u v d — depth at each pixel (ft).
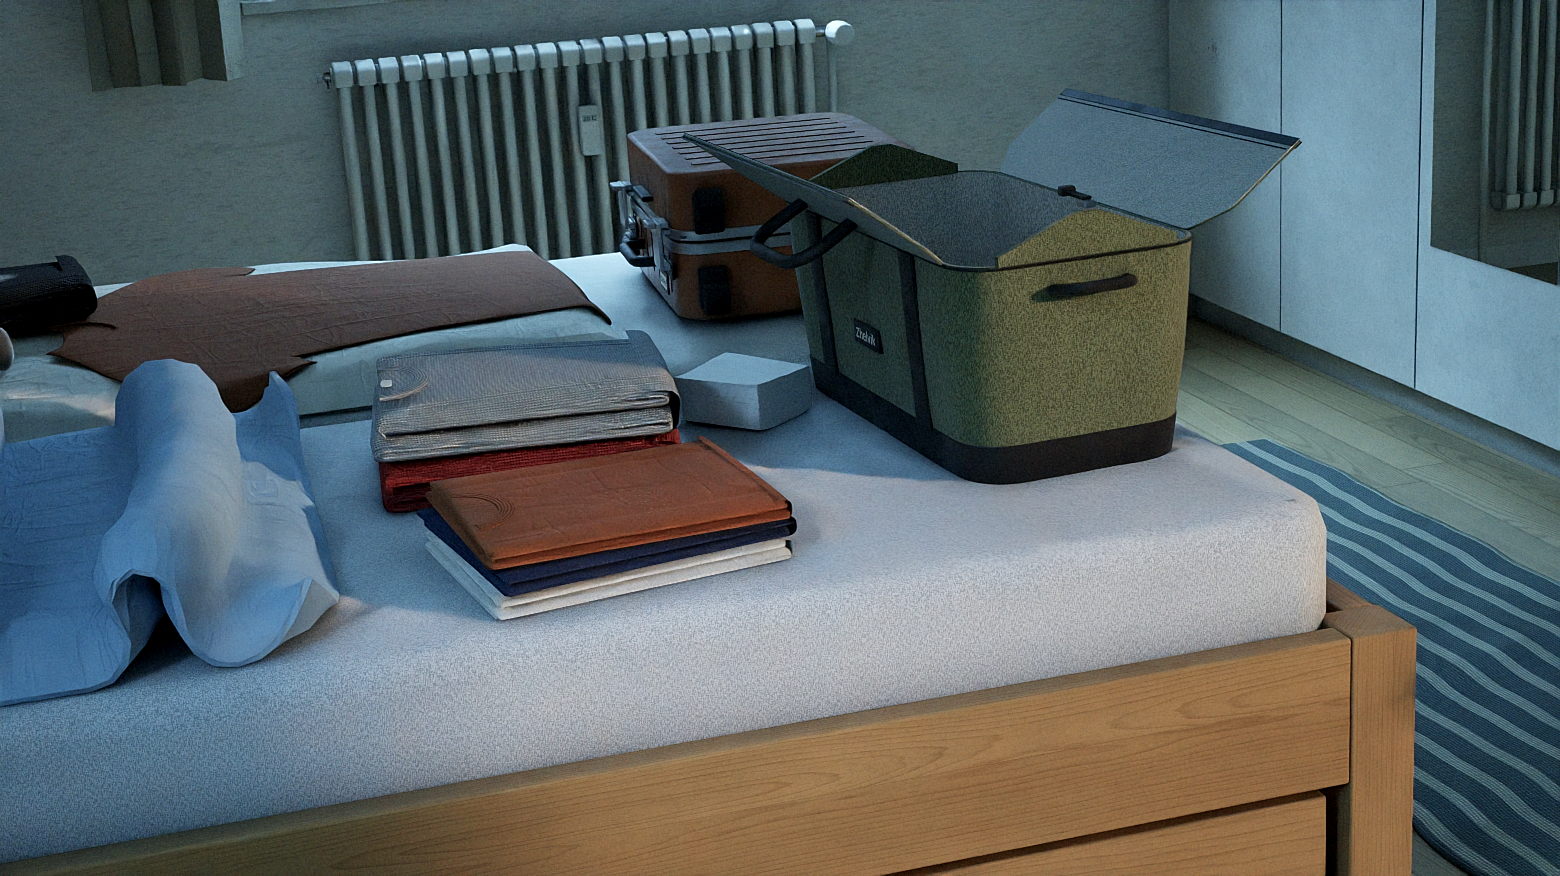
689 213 9.286
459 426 7.132
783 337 9.186
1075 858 6.638
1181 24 15.367
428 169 14.167
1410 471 12.350
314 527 6.918
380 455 7.091
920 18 15.179
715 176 9.244
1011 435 7.006
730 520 6.400
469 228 14.348
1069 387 7.014
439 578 6.551
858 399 7.907
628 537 6.296
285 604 6.033
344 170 14.348
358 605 6.372
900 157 8.415
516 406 7.180
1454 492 11.952
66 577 6.344
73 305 9.454
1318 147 13.770
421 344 8.704
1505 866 7.862
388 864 5.987
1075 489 6.976
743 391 7.805
